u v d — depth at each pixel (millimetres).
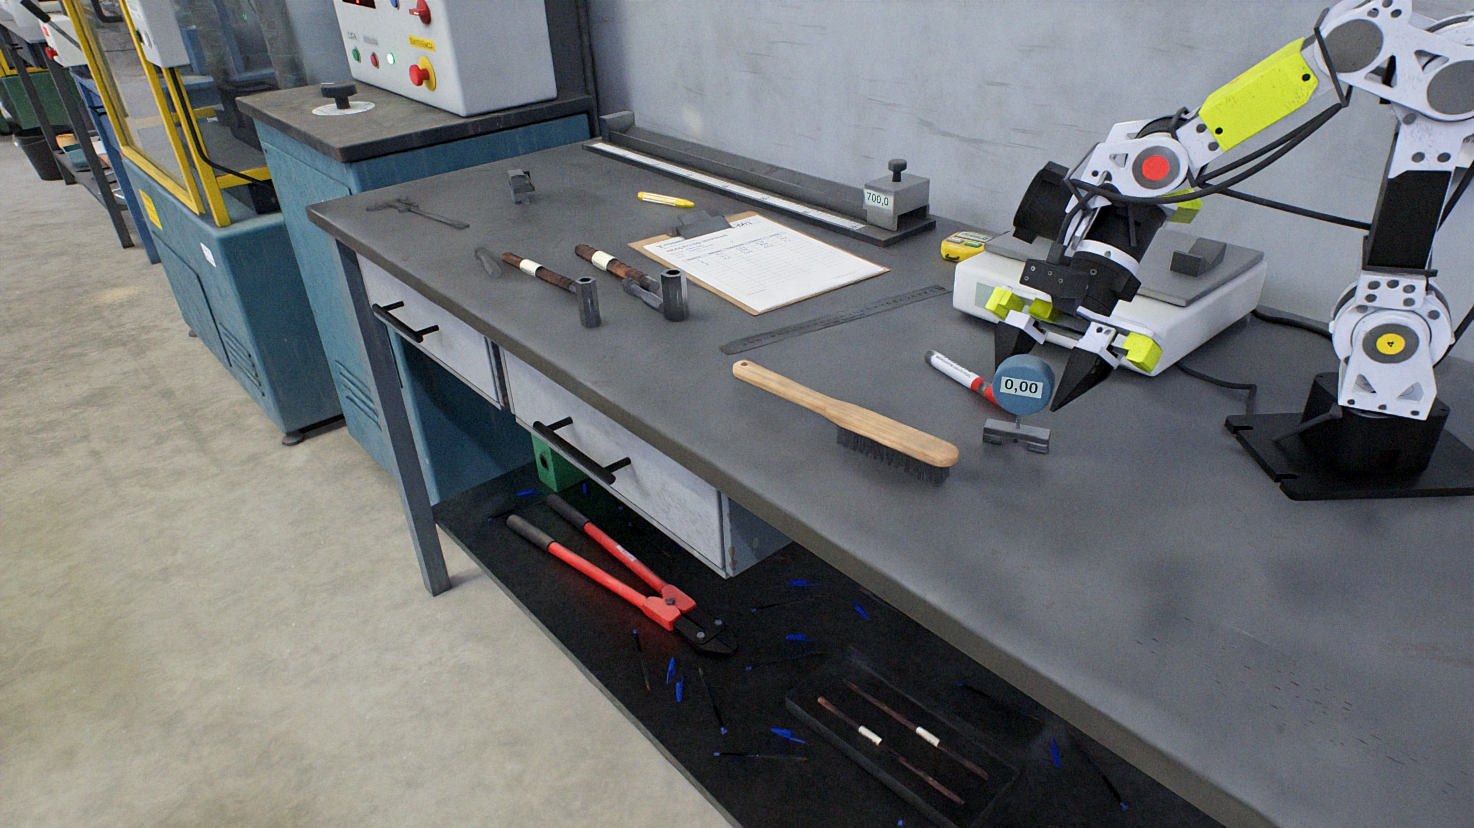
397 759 1696
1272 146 739
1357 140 1040
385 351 1780
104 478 2542
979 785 1361
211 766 1705
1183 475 844
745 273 1284
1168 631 681
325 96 1945
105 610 2083
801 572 1781
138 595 2121
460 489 2166
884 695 1511
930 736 1424
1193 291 985
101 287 3738
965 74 1386
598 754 1684
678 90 1919
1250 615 691
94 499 2458
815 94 1631
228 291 2447
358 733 1752
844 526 801
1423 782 568
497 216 1555
